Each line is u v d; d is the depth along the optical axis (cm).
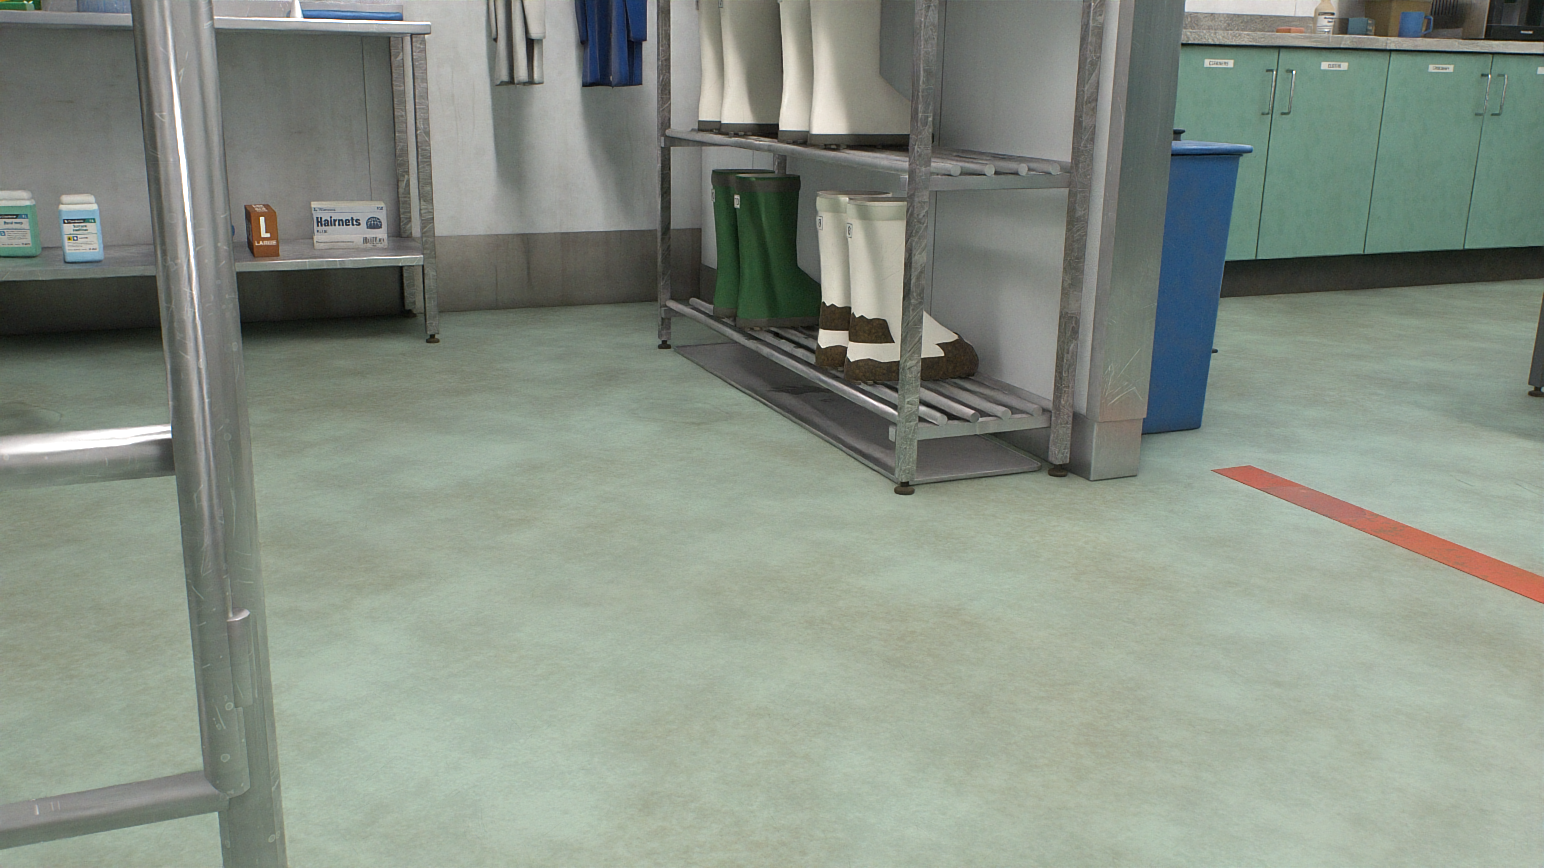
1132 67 237.3
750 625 188.7
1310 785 148.6
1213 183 280.8
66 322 380.7
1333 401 325.7
